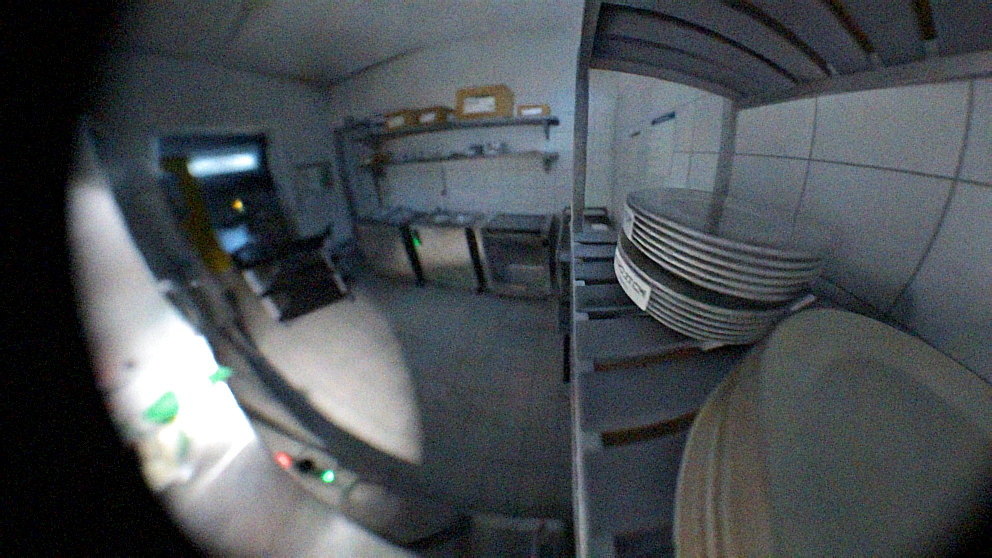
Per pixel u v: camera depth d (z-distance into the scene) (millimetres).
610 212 1931
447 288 1684
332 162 1412
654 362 377
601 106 1626
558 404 790
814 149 176
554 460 470
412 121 1280
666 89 699
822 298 140
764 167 290
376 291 1309
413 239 1479
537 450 511
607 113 1650
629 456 55
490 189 1800
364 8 488
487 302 1612
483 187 1787
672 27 155
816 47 87
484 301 1617
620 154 1547
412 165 1632
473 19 1044
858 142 104
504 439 537
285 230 1113
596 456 57
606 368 370
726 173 391
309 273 735
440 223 1426
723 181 398
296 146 848
